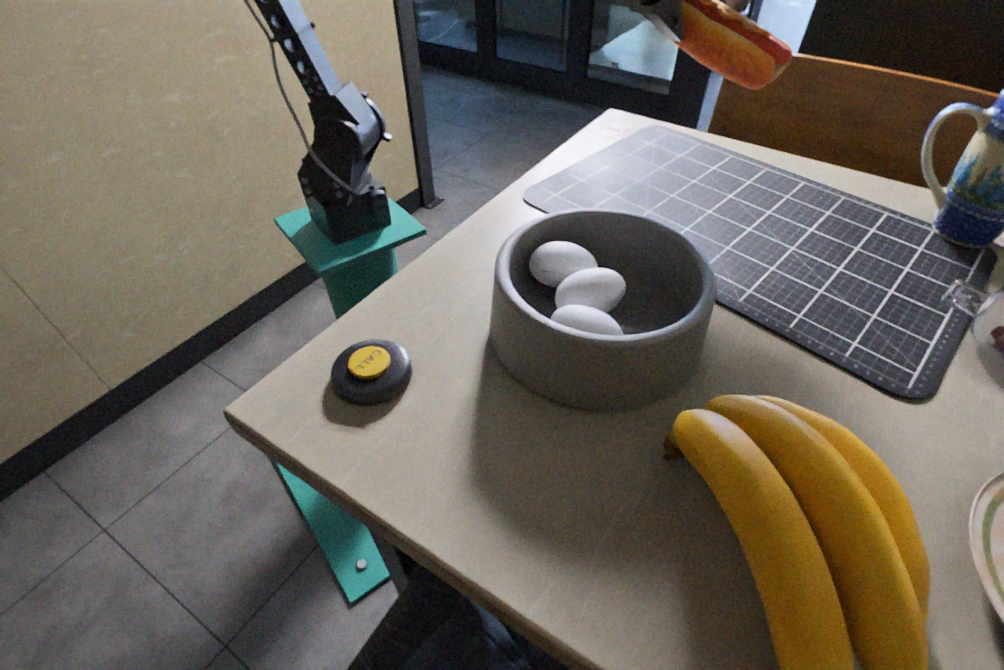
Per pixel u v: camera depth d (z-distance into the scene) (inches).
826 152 34.20
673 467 14.38
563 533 13.04
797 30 145.74
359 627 37.47
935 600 11.94
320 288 64.03
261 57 47.75
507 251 16.70
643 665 11.01
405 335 17.91
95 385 46.76
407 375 16.17
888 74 30.49
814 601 9.23
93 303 43.92
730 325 18.39
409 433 15.11
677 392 16.24
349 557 40.53
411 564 23.83
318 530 42.03
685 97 93.30
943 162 30.69
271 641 36.78
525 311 14.69
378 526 13.45
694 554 12.68
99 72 37.98
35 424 43.77
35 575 39.79
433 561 12.68
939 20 32.65
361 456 14.55
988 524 12.58
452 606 22.04
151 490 44.89
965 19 31.62
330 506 43.50
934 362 17.06
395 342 17.04
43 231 38.94
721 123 36.04
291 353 56.36
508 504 13.58
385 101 62.75
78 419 46.82
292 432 15.09
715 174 25.93
